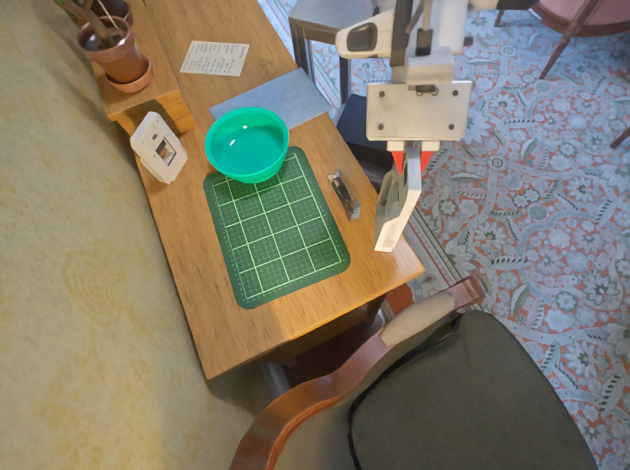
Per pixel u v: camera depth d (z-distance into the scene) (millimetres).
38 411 268
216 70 807
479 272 1380
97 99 729
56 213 407
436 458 777
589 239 1416
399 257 620
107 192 568
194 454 458
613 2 1351
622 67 1754
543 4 1501
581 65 1769
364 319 1114
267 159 694
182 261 632
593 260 1382
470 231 1447
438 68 258
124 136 792
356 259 622
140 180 759
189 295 608
